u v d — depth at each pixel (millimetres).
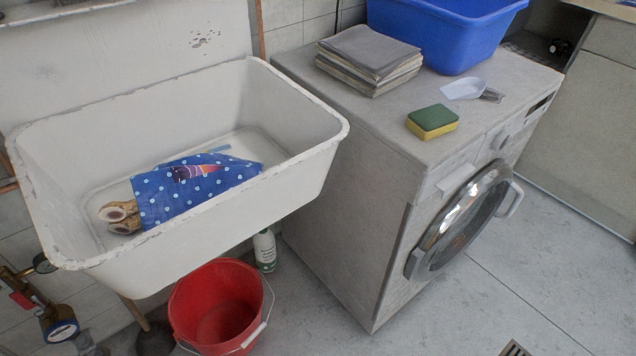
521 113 908
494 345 1307
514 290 1465
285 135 962
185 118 931
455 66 924
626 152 1457
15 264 890
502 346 1305
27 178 619
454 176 804
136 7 733
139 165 909
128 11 728
